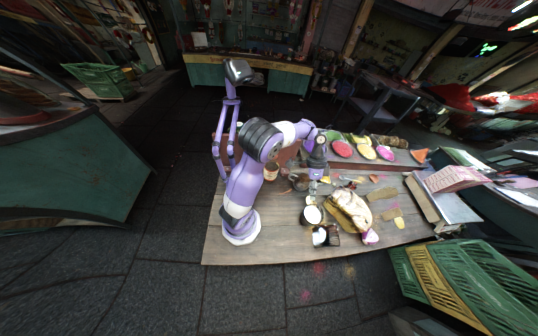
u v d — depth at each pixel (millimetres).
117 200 856
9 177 479
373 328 793
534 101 2998
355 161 721
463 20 2458
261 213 554
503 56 3306
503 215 811
